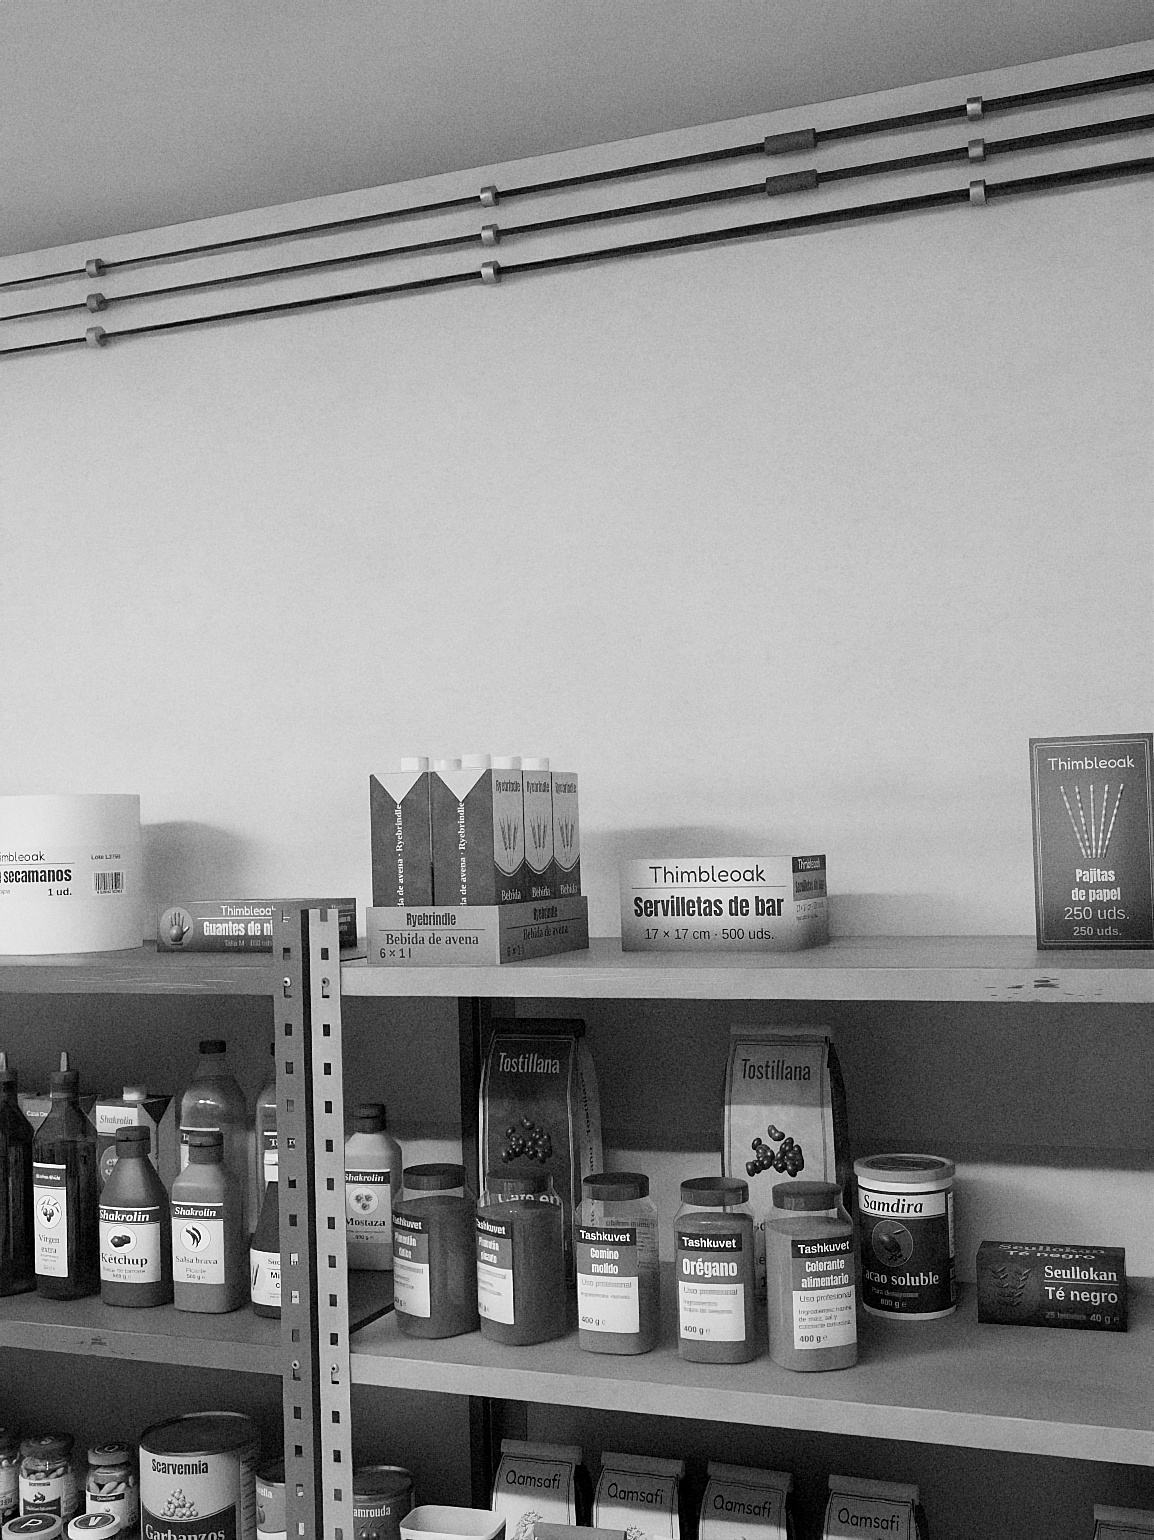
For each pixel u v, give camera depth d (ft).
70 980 6.268
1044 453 6.449
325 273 7.627
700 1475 6.863
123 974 6.182
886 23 6.145
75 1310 6.443
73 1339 6.229
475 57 6.318
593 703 7.106
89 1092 8.006
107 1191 6.513
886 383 6.678
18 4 5.821
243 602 7.750
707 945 6.054
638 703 7.032
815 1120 6.158
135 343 8.000
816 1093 6.172
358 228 7.570
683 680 6.962
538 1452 6.664
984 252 6.548
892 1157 6.293
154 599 7.930
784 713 6.802
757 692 6.845
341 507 7.571
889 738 6.644
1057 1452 4.941
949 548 6.574
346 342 7.580
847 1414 5.170
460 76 6.472
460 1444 7.258
